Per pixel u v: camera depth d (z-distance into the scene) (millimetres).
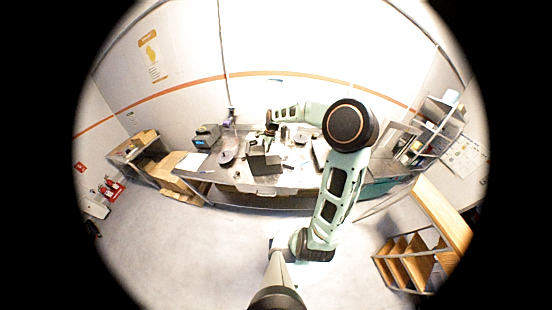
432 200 328
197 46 551
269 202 1147
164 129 1172
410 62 482
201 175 643
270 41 610
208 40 537
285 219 1178
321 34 544
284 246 384
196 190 899
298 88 914
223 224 1046
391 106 899
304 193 1166
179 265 540
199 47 562
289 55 697
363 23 400
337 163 178
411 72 548
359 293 429
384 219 1037
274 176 692
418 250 352
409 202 1152
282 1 368
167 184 951
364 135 125
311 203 1149
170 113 1000
